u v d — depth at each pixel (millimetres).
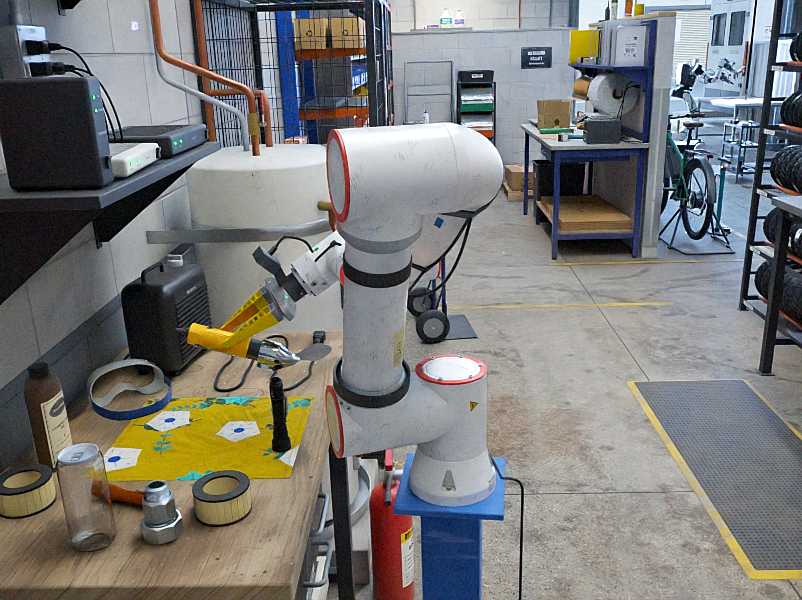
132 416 1539
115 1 1921
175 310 1698
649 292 5143
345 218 928
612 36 5690
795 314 4178
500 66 8884
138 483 1311
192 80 2557
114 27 1912
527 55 8838
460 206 967
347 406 1130
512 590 2354
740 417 3371
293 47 4086
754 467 2973
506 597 2325
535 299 5069
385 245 956
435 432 1188
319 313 2236
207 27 2752
